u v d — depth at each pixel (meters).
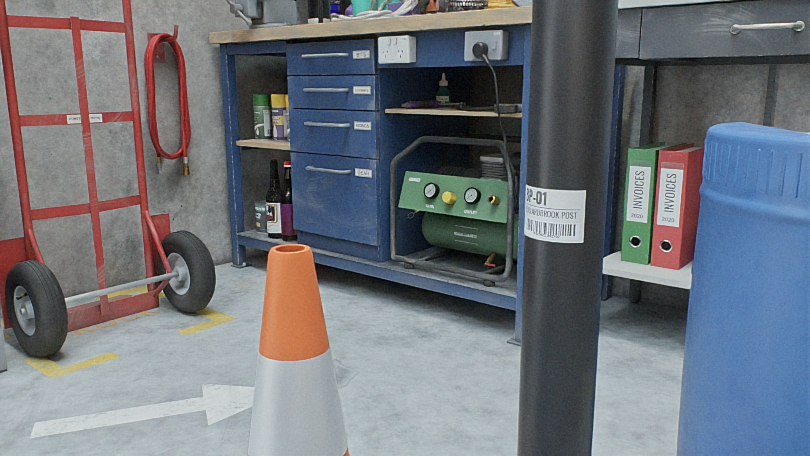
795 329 0.735
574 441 0.552
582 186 0.506
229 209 2.731
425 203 2.083
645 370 1.719
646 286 2.238
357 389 1.621
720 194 0.811
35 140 2.132
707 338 0.843
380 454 1.339
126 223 2.401
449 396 1.583
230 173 2.625
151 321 2.090
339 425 0.805
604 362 1.769
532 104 0.517
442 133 2.377
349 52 2.128
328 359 0.791
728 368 0.809
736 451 0.809
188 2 2.472
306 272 0.762
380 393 1.600
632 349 1.853
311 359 0.768
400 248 2.282
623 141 2.207
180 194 2.551
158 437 1.407
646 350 1.846
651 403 1.544
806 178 0.708
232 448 1.364
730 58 1.933
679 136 2.090
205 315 2.140
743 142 0.768
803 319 0.728
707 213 0.846
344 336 1.958
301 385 0.764
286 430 0.766
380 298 2.299
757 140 0.749
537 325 0.540
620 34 1.720
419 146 2.288
